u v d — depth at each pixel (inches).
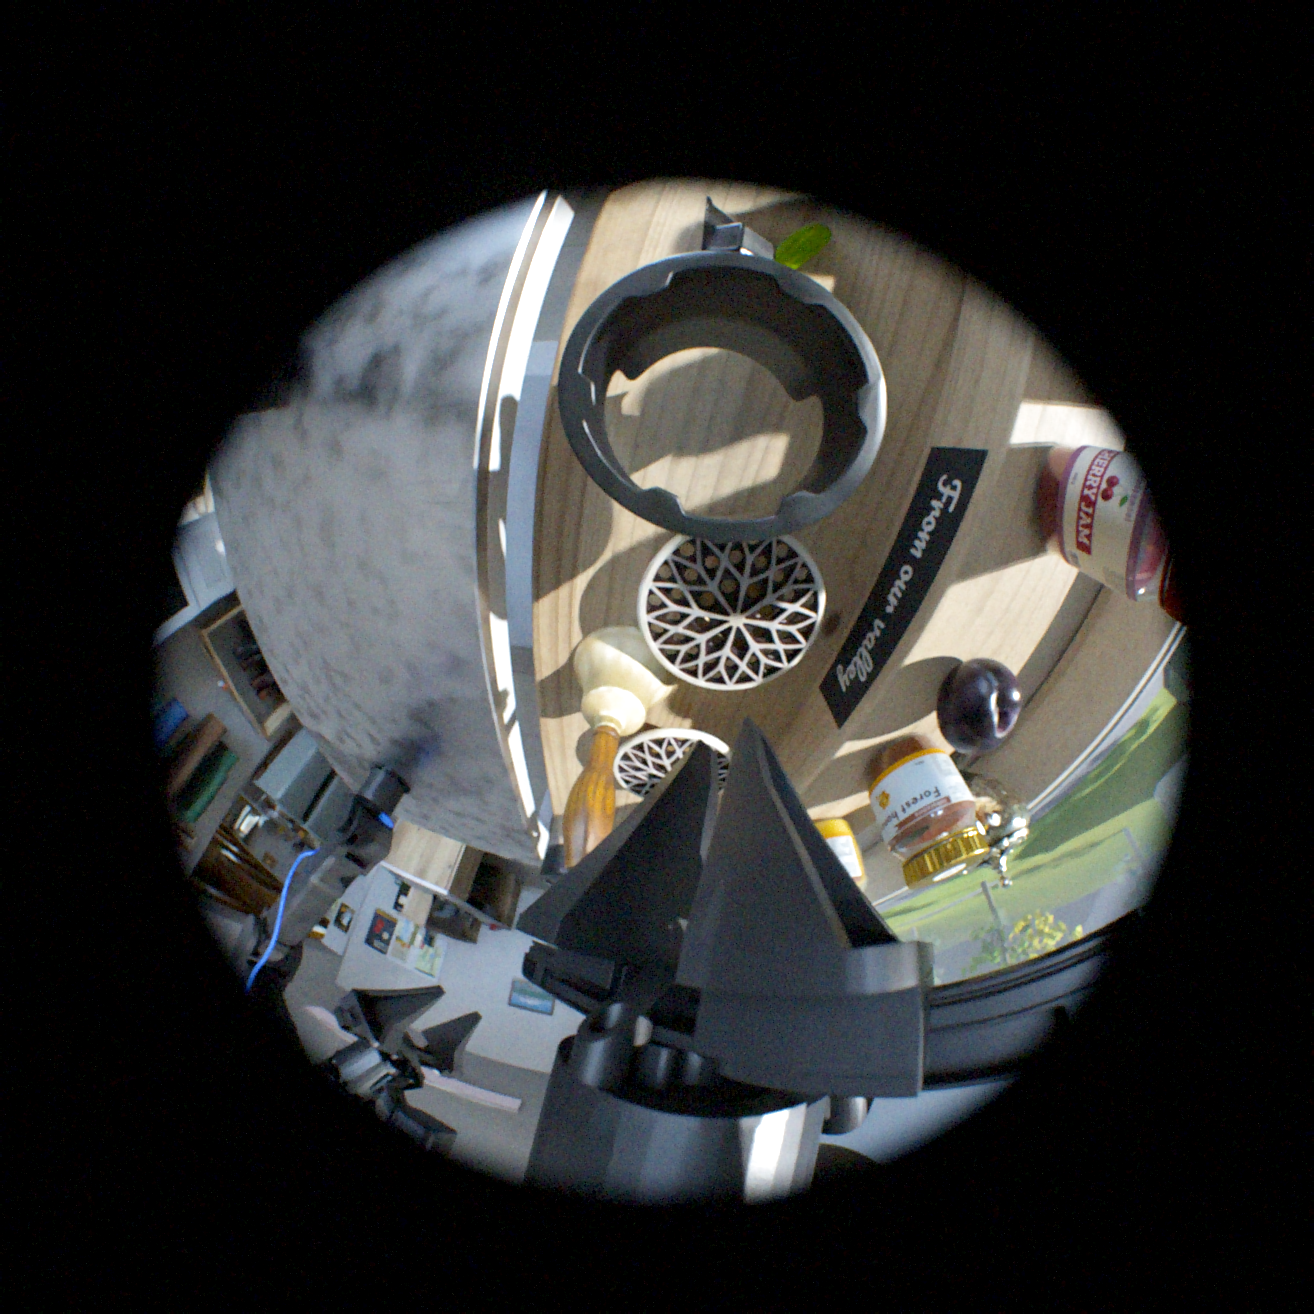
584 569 7.62
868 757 7.88
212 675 28.01
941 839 4.96
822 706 8.84
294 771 36.39
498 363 3.32
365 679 8.43
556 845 12.93
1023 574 3.90
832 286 2.36
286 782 33.51
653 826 3.16
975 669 4.71
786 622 6.93
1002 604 4.48
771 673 7.94
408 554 5.65
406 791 13.31
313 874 6.79
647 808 3.28
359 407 2.91
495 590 7.45
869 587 7.18
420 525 5.22
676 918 2.89
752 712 10.59
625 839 2.89
